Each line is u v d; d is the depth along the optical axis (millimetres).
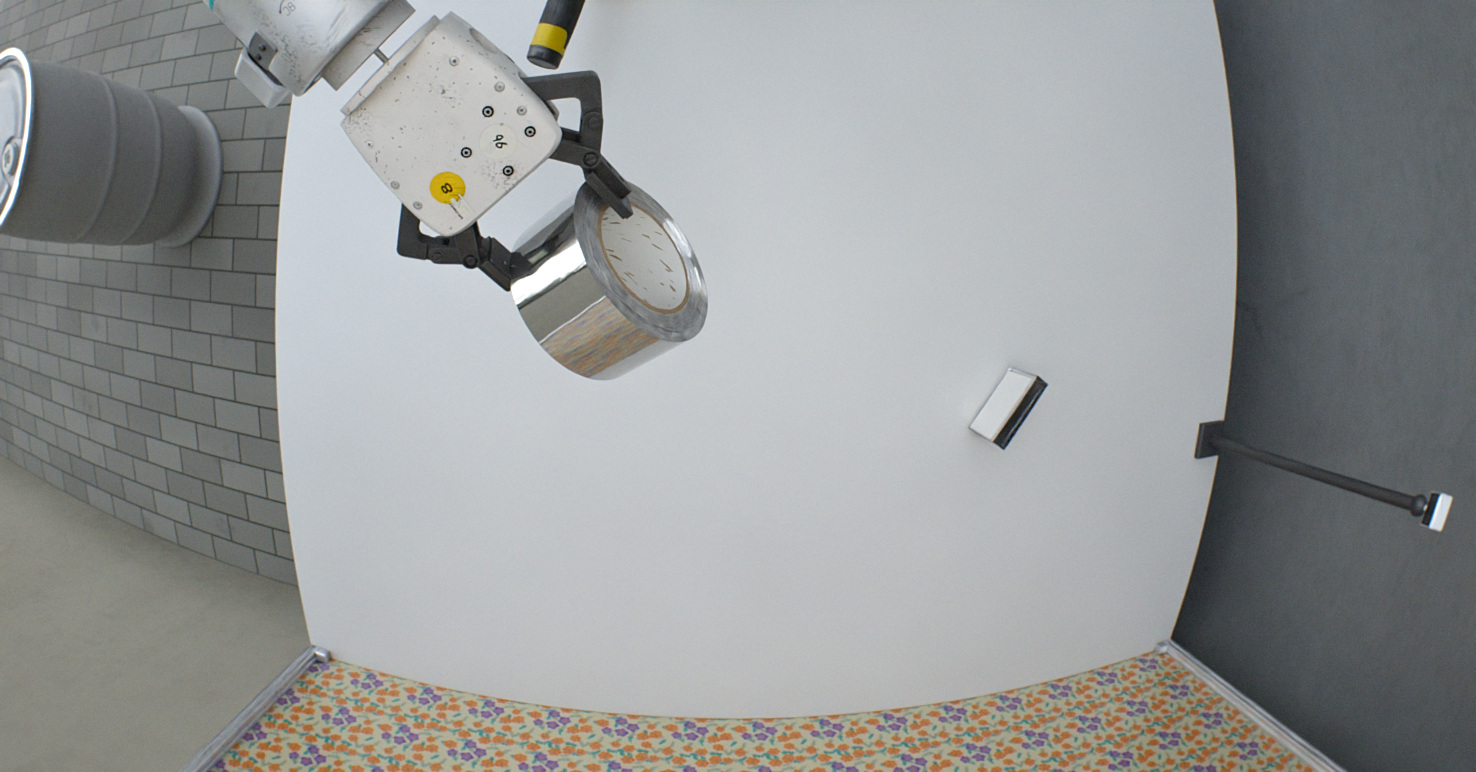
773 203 756
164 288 1503
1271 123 753
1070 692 686
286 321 750
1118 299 752
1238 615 672
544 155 337
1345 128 577
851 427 746
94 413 1485
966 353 750
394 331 750
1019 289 753
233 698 886
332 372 748
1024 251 754
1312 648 469
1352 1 517
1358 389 532
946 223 756
